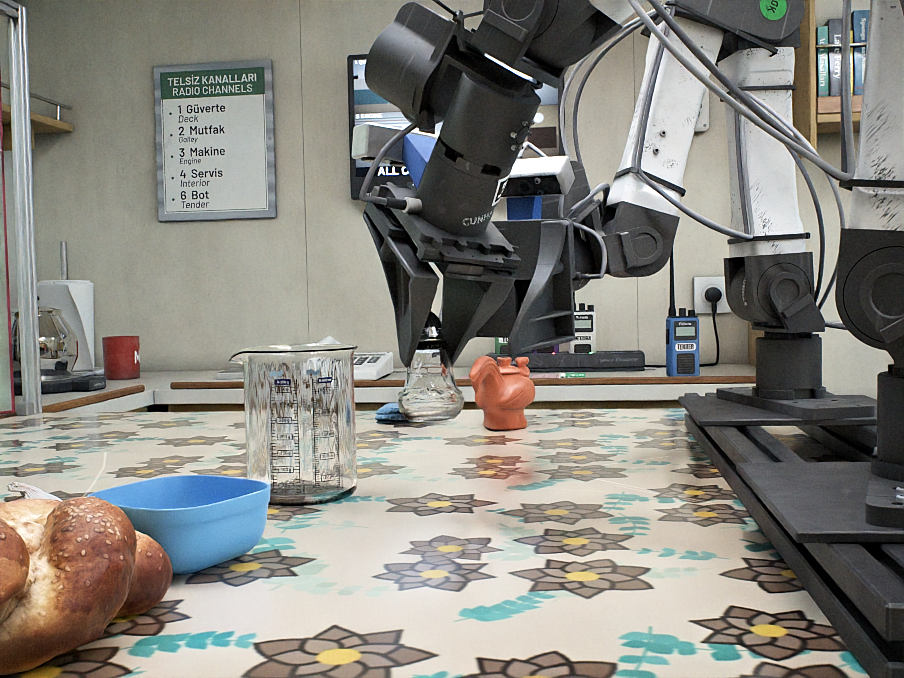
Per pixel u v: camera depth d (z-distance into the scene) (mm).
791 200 956
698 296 2316
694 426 1086
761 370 979
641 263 923
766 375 973
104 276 2508
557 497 808
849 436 953
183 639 492
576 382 1892
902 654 398
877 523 498
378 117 2322
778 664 442
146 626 513
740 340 2319
